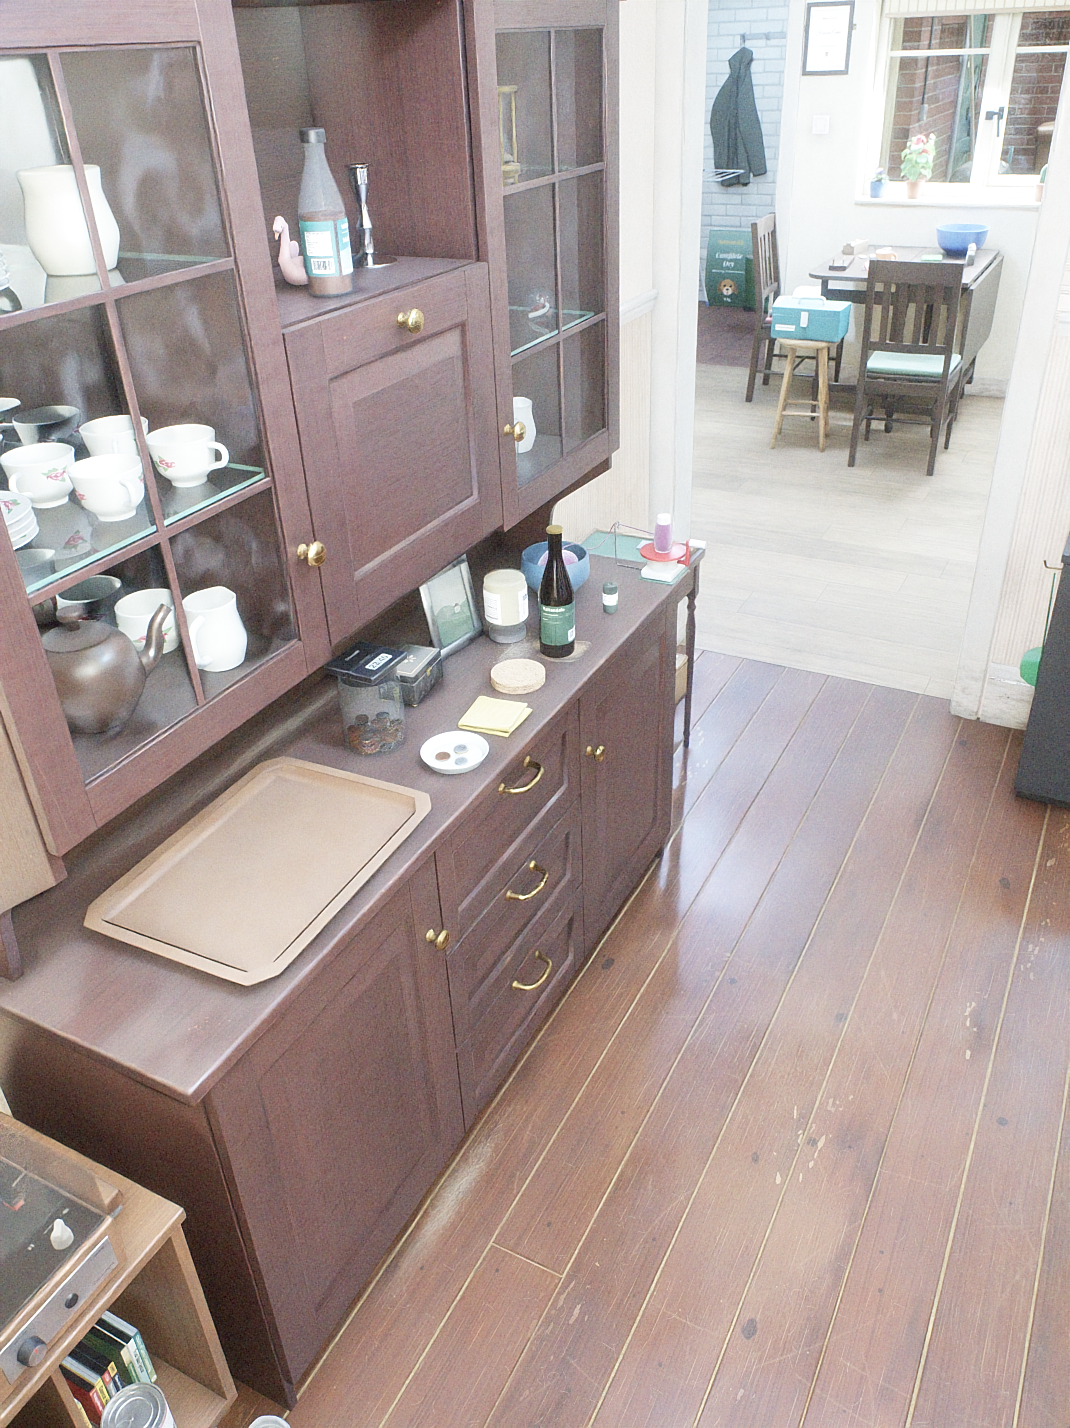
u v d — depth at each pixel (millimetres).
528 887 2063
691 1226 1955
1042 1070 2215
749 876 2750
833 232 6090
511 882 1976
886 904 2645
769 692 3505
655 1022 2358
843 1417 1679
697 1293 1852
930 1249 1902
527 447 2285
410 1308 1848
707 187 8063
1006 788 3021
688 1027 2343
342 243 1490
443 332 1677
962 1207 1967
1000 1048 2266
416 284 1597
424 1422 1695
